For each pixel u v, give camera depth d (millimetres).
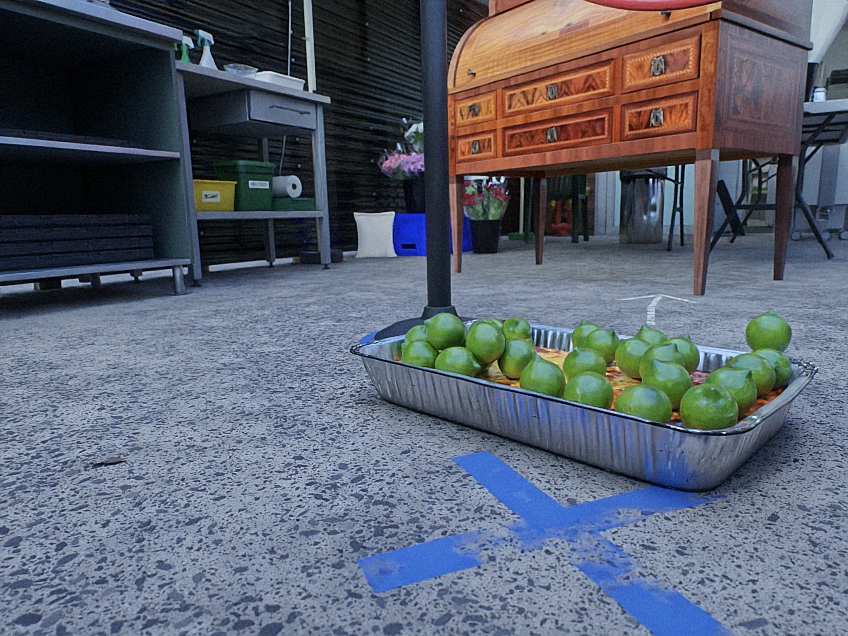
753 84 1780
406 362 759
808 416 730
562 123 2094
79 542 482
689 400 543
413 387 760
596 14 1965
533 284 2178
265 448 671
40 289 2391
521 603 393
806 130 3619
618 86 1897
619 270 2622
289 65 3474
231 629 374
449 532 483
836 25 2854
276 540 477
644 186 4640
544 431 625
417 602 396
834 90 8267
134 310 1772
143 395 891
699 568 426
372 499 543
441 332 748
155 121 2098
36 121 2228
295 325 1452
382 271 2864
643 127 1847
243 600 403
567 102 2065
